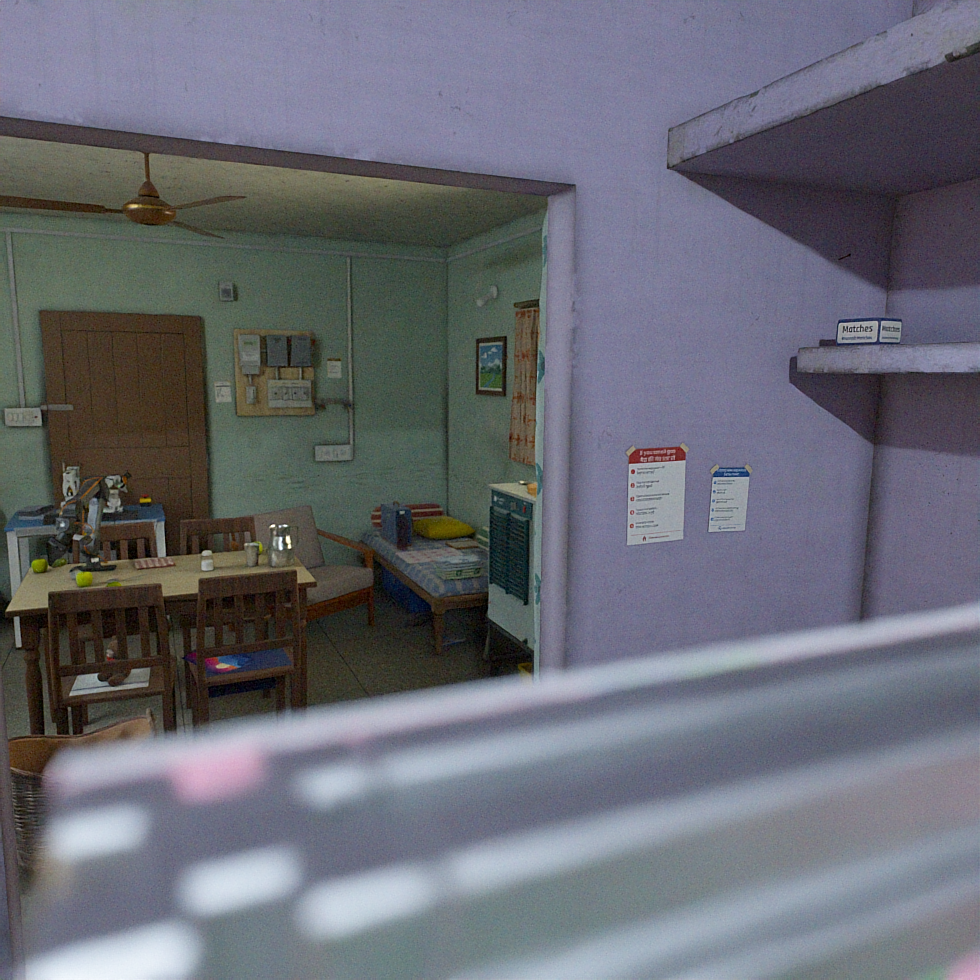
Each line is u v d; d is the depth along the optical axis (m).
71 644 2.978
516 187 1.597
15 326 5.191
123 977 0.074
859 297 1.902
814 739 0.120
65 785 0.105
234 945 0.087
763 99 1.389
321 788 0.106
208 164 3.836
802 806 0.108
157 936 0.077
